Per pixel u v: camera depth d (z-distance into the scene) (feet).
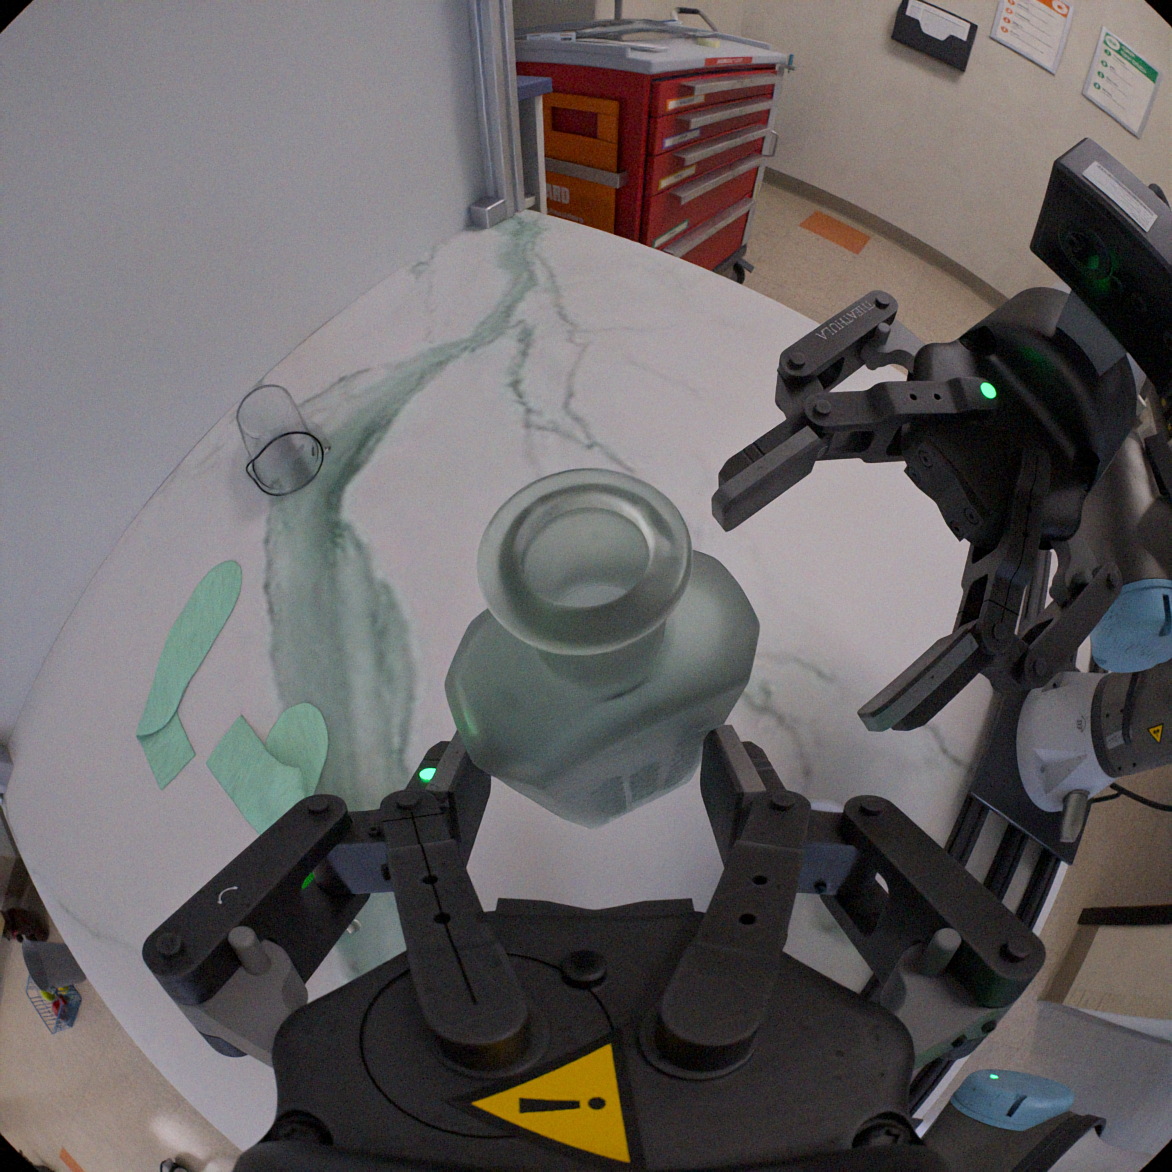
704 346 1.741
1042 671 0.361
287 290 1.560
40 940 2.058
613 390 1.643
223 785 1.126
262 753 1.160
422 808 0.315
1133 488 0.487
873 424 0.463
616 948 0.207
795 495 1.494
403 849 0.249
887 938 0.226
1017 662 0.388
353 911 0.291
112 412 1.169
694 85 2.176
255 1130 0.644
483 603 1.353
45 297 0.694
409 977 0.180
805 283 5.556
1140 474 0.485
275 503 1.479
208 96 0.710
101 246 0.779
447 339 1.752
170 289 1.119
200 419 1.551
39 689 1.181
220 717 1.208
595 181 2.852
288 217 1.337
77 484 1.153
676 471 1.518
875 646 1.310
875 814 0.286
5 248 0.451
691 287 1.891
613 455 1.538
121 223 0.792
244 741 1.178
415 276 1.937
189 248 1.082
